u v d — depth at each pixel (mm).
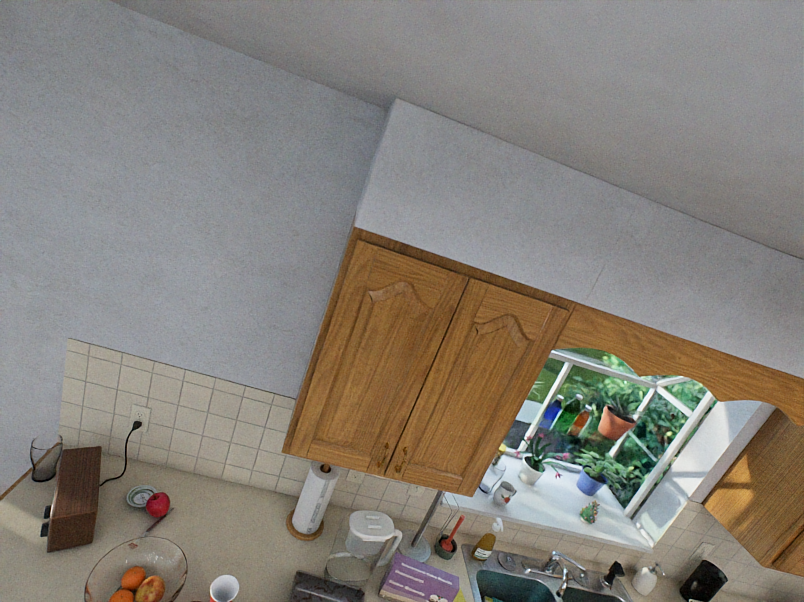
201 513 1491
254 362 1488
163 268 1352
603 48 316
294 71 1119
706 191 691
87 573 1201
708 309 1137
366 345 1132
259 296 1403
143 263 1343
